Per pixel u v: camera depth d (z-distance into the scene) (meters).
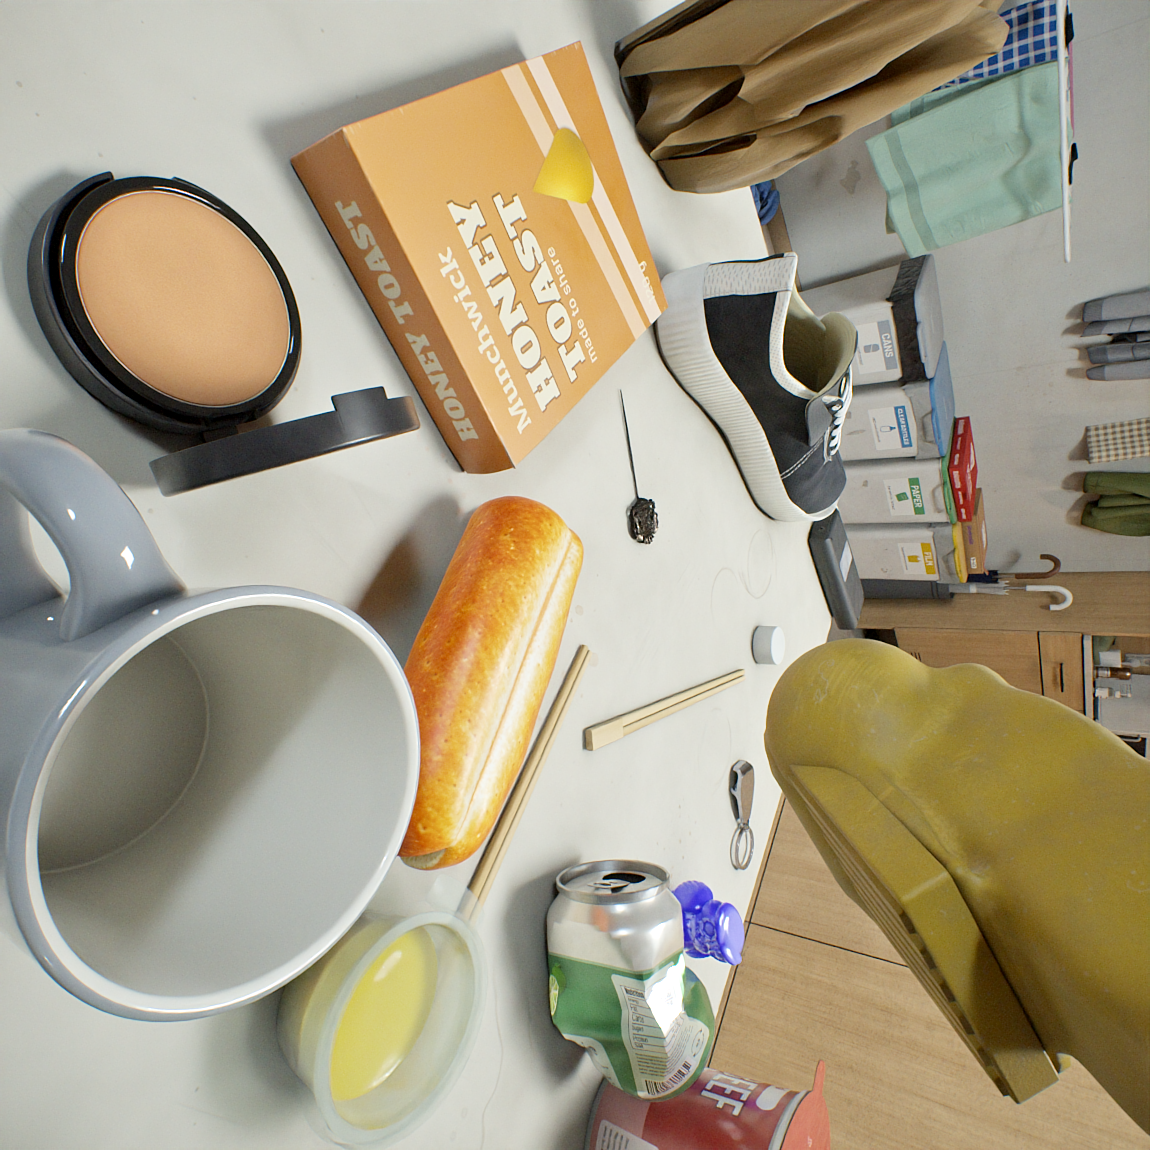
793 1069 1.445
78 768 0.190
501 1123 0.333
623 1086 0.348
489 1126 0.326
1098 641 2.927
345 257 0.265
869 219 2.393
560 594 0.287
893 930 0.088
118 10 0.206
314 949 0.148
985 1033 0.075
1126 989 0.057
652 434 0.450
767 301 0.409
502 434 0.292
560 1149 0.369
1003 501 2.921
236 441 0.172
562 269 0.326
